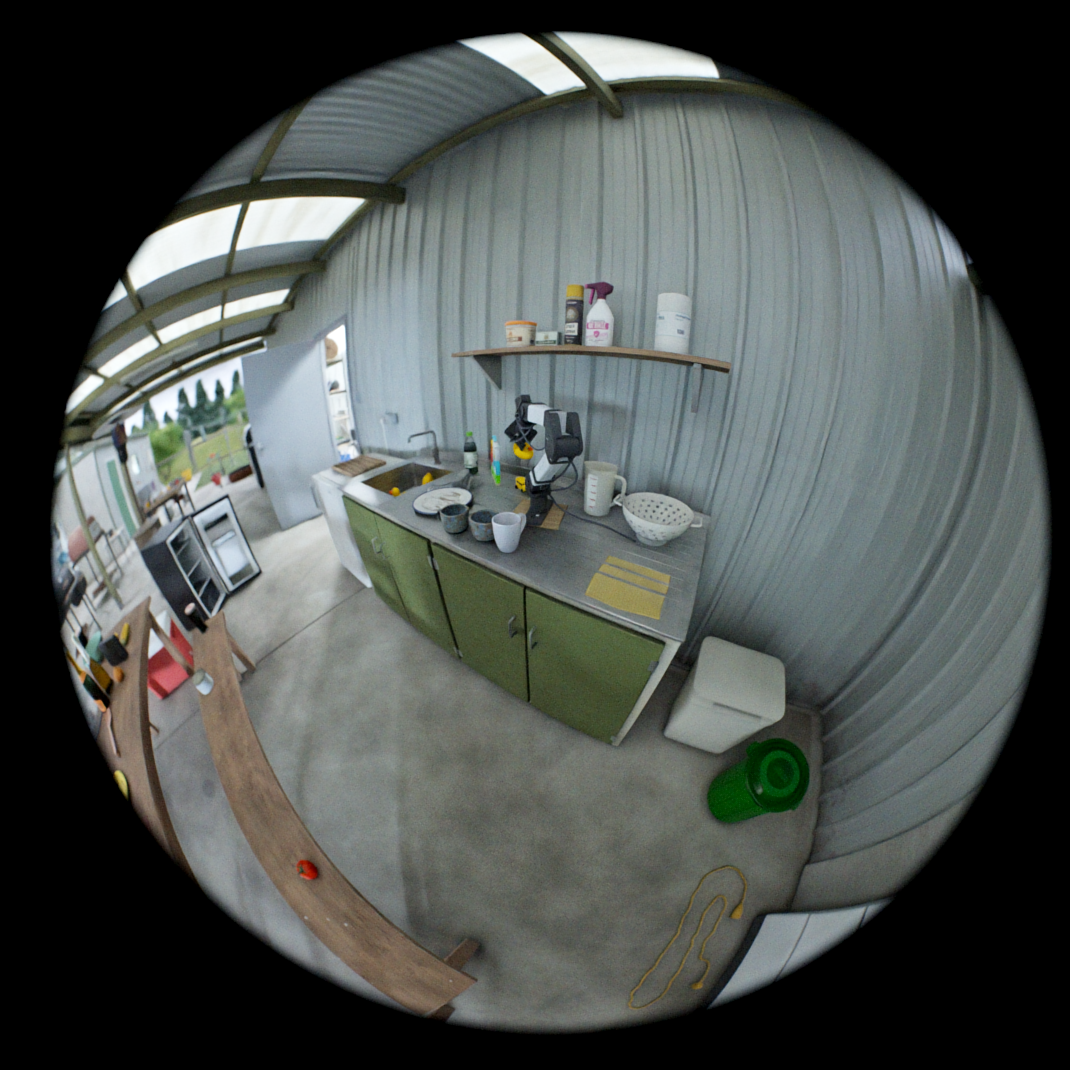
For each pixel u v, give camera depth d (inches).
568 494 49.13
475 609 39.44
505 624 37.00
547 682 38.88
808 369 25.77
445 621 47.54
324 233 42.26
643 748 42.84
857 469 26.38
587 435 47.93
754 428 34.00
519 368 48.62
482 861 24.89
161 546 31.82
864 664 33.96
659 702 51.04
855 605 33.05
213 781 16.29
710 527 44.18
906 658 22.07
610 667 30.08
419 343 56.72
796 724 40.80
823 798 23.49
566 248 33.50
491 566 34.03
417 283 48.38
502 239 36.59
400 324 56.48
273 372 72.00
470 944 10.45
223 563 58.25
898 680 22.01
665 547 36.17
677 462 42.65
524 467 54.55
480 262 40.91
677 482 44.08
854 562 31.28
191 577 49.54
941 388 11.79
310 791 27.06
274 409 78.95
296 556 85.16
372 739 40.08
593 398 44.89
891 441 21.57
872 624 31.46
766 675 33.79
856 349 19.85
